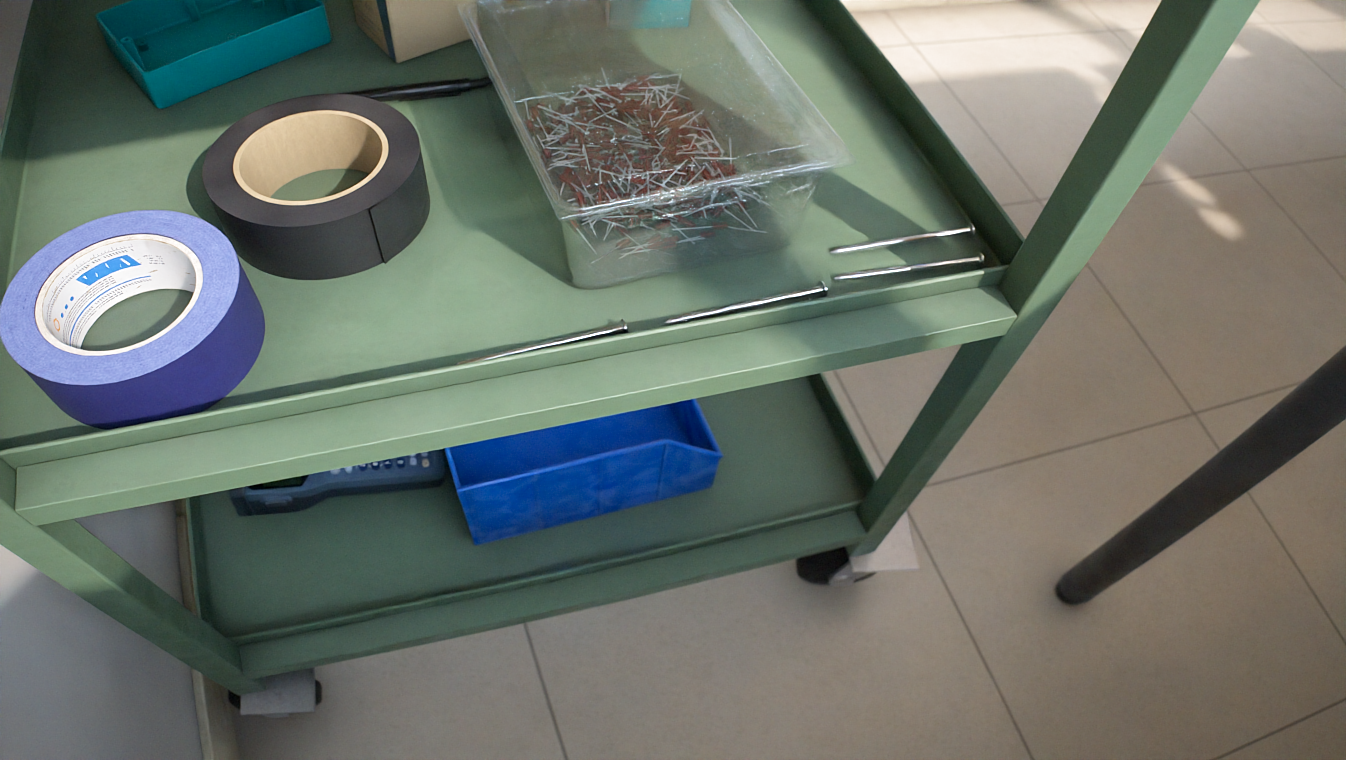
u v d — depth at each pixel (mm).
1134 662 911
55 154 547
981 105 1434
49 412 439
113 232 452
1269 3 1763
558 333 496
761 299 513
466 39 641
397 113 521
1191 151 1423
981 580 957
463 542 771
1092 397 1111
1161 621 940
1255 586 972
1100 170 417
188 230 457
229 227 482
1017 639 919
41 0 611
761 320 485
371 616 703
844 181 584
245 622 710
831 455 852
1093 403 1106
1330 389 571
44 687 499
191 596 799
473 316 498
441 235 530
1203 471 709
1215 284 1247
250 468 417
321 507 777
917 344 503
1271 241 1314
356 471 761
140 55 607
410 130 513
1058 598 950
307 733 804
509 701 843
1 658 462
